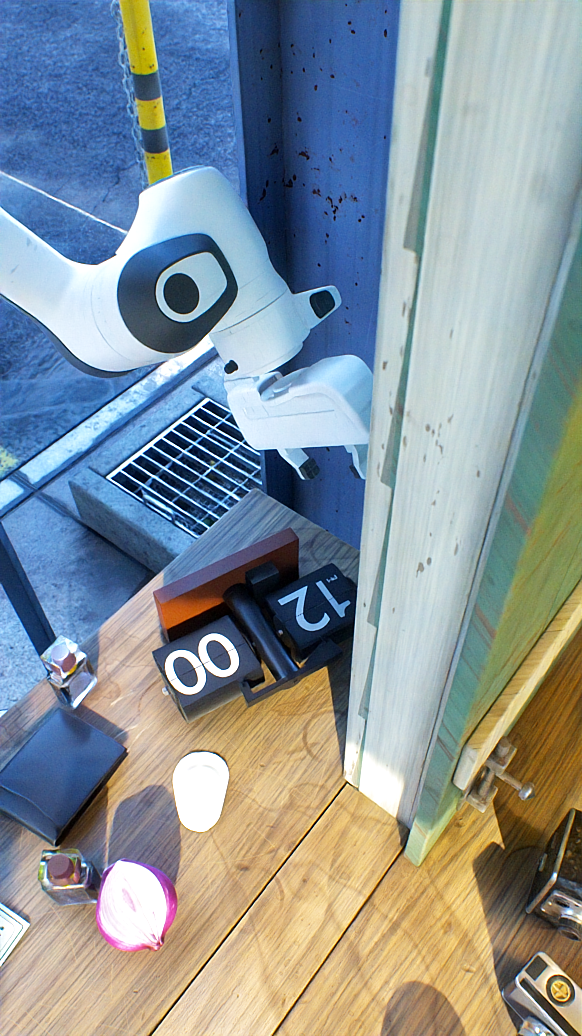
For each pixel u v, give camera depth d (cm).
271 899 74.7
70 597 207.4
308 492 137.2
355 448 77.1
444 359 36.9
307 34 82.0
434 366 37.6
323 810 80.1
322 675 89.3
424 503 44.7
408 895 74.9
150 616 94.3
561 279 30.6
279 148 92.9
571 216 28.8
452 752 55.6
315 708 86.8
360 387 72.5
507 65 26.8
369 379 73.2
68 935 73.0
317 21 80.4
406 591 51.6
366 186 89.3
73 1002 69.7
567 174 27.9
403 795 74.3
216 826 79.0
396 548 49.2
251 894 75.1
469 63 27.6
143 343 66.1
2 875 76.3
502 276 32.1
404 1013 69.0
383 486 46.1
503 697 57.7
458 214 31.6
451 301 34.6
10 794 79.1
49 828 77.0
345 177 90.3
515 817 79.3
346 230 95.1
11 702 189.0
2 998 69.9
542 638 60.7
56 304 72.2
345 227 94.9
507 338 33.9
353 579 97.4
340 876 75.9
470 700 49.4
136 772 82.5
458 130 29.4
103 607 205.4
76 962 71.6
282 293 73.3
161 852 77.5
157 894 70.0
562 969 71.0
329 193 93.2
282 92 88.5
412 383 39.3
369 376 73.2
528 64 26.4
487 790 73.2
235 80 83.1
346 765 78.9
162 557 200.7
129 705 87.2
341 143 87.8
